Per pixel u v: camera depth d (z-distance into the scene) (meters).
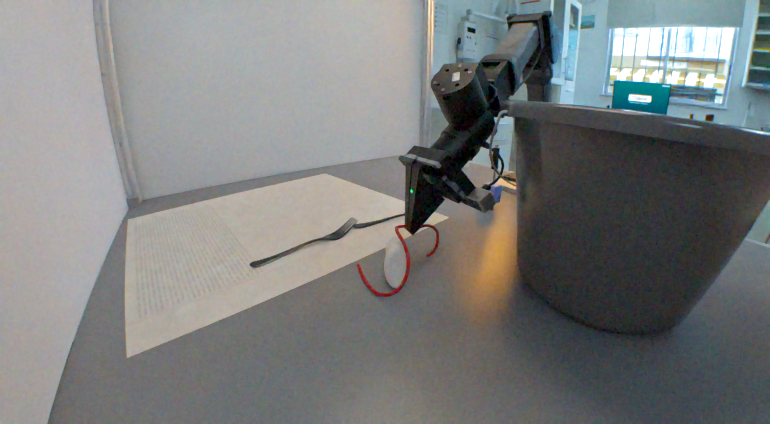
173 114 0.688
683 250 0.201
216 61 0.714
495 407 0.218
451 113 0.371
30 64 0.243
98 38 0.509
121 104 0.602
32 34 0.245
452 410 0.218
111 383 0.210
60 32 0.325
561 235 0.277
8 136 0.198
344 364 0.264
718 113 1.986
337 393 0.234
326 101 0.951
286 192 0.752
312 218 0.595
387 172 0.946
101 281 0.353
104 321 0.282
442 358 0.272
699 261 0.202
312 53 0.872
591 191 0.235
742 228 0.185
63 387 0.193
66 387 0.193
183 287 0.361
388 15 0.987
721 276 0.358
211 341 0.278
